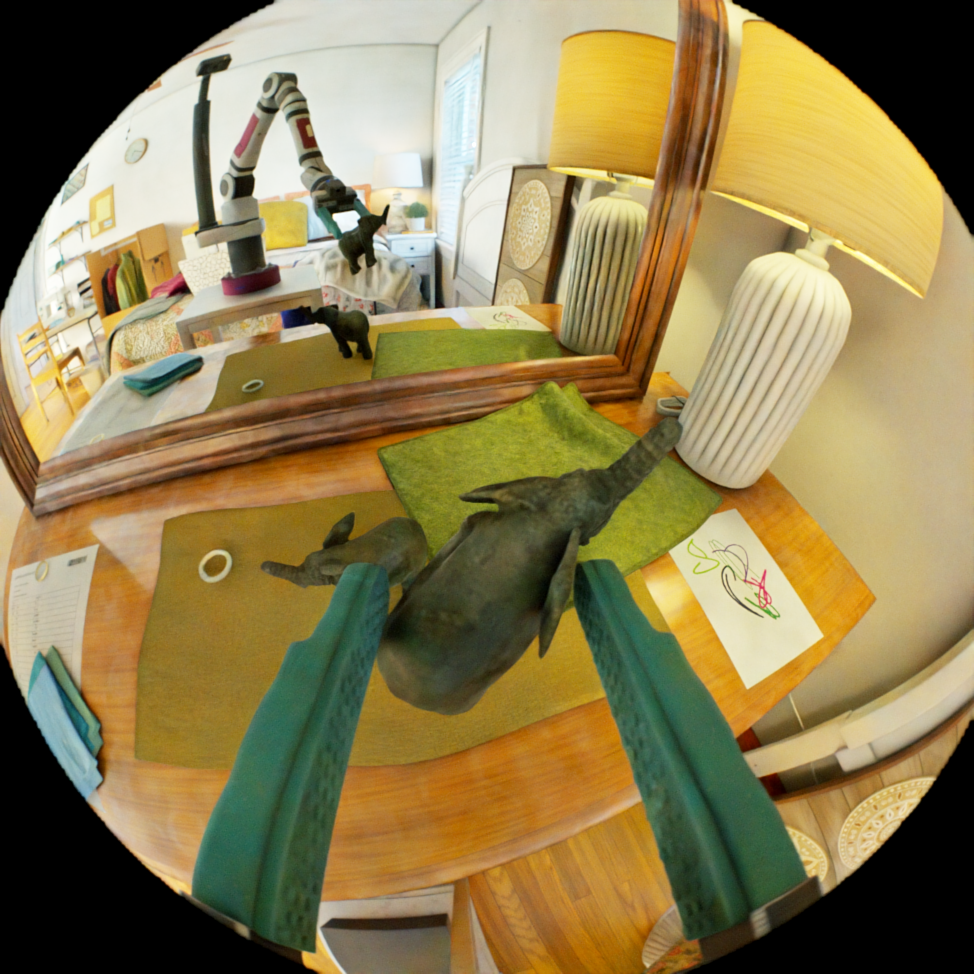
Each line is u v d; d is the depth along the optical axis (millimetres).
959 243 199
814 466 612
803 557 365
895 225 149
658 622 300
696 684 63
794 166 179
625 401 542
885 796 283
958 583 328
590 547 347
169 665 220
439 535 342
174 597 261
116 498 322
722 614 312
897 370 414
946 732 209
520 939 504
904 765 279
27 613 187
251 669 236
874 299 418
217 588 277
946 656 294
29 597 201
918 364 374
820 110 130
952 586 341
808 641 291
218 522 322
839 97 104
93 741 146
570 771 218
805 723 643
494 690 254
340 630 77
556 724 241
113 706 180
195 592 270
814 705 624
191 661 228
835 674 579
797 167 178
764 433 364
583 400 504
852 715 453
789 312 283
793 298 275
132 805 127
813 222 192
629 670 69
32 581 216
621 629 80
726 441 393
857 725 414
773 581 340
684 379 727
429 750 219
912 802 190
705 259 528
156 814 133
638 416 518
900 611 445
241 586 283
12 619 165
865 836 269
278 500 355
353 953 309
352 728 66
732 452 399
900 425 430
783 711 711
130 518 309
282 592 286
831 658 592
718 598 323
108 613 234
